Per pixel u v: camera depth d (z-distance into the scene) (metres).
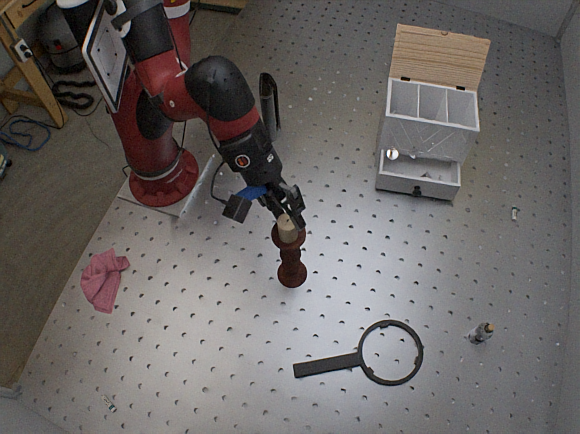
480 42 0.951
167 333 0.974
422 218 1.108
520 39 1.483
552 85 1.358
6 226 2.058
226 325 0.982
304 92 1.337
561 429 0.805
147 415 0.882
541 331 0.949
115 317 0.994
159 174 1.055
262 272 1.045
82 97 2.491
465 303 0.993
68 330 0.984
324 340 0.961
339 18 1.531
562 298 0.986
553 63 1.418
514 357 0.923
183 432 0.865
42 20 2.265
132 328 0.980
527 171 1.177
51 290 1.880
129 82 0.830
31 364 0.932
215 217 1.123
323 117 1.283
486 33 1.494
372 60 1.416
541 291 0.998
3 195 2.158
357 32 1.487
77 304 1.010
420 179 1.070
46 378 0.917
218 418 0.891
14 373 1.681
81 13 0.644
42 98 2.146
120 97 0.789
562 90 1.347
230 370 0.932
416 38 0.977
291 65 1.402
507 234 1.079
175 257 1.069
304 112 1.295
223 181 1.178
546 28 1.486
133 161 1.001
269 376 0.924
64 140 2.332
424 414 0.873
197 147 1.239
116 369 0.932
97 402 0.893
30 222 2.066
